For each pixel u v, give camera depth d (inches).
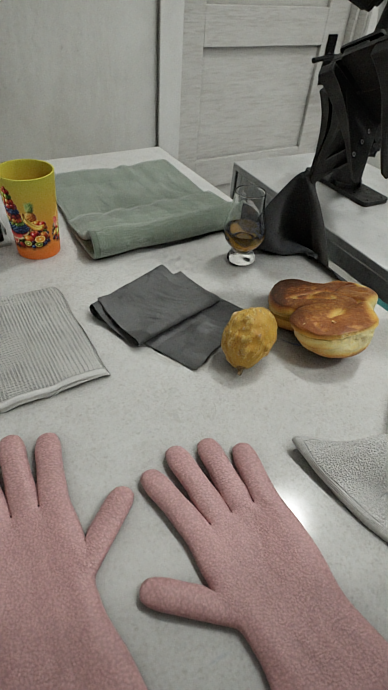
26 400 18.30
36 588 13.00
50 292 24.19
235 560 14.00
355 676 11.82
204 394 19.53
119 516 14.71
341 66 18.80
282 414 18.98
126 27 44.11
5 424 17.65
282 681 11.64
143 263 27.17
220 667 12.17
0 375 19.57
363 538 15.15
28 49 41.18
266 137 64.44
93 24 42.56
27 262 26.38
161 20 44.82
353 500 15.86
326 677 11.76
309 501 16.04
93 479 16.11
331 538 15.08
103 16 42.57
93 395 19.07
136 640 12.51
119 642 12.11
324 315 20.83
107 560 14.05
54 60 42.74
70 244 28.25
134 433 17.74
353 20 58.22
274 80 59.44
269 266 27.89
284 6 53.49
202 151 60.50
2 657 11.55
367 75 18.32
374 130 20.40
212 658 12.31
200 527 14.59
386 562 14.60
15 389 18.48
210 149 60.94
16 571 13.33
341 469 16.33
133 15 43.79
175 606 12.82
